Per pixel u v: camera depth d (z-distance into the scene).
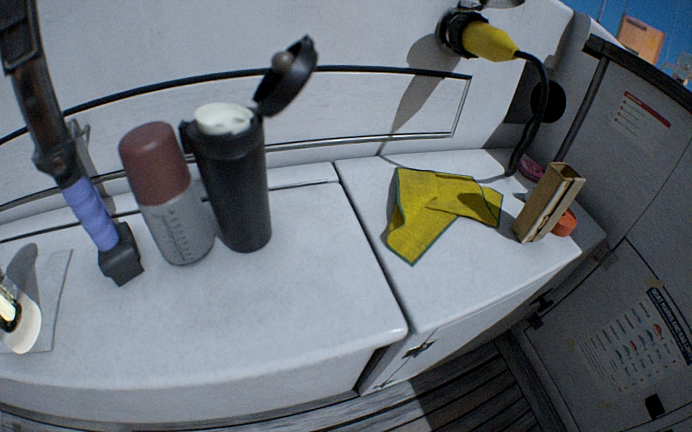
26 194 0.261
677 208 0.275
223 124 0.229
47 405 0.251
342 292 0.291
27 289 0.193
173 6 0.227
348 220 0.371
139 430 0.418
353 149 0.478
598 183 0.449
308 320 0.263
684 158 0.247
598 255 0.464
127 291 0.246
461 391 0.617
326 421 0.544
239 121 0.234
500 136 0.582
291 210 0.373
